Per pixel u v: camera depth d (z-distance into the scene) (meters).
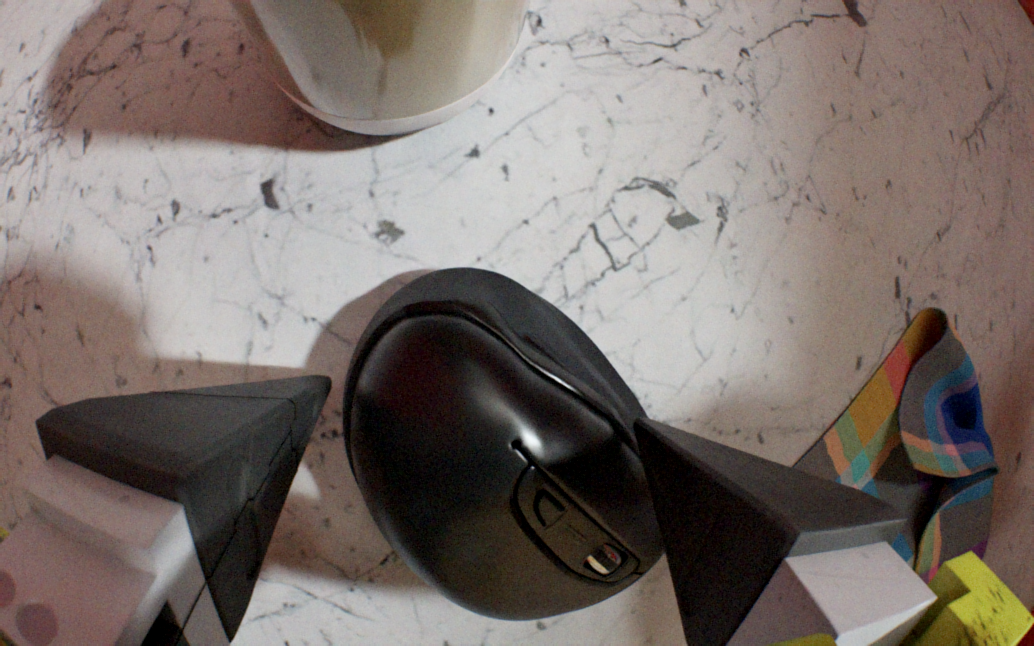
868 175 0.144
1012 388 0.172
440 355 0.080
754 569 0.053
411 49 0.065
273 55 0.067
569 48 0.121
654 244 0.125
